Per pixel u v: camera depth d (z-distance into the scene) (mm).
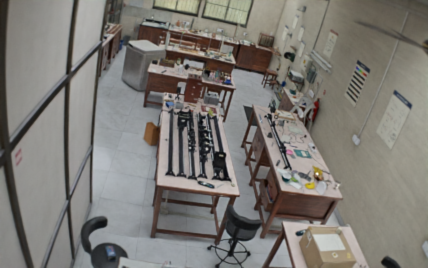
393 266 3146
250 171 5491
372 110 4712
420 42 3687
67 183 2700
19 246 1664
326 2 6839
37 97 1731
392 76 4286
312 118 6681
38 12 1435
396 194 3837
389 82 4348
